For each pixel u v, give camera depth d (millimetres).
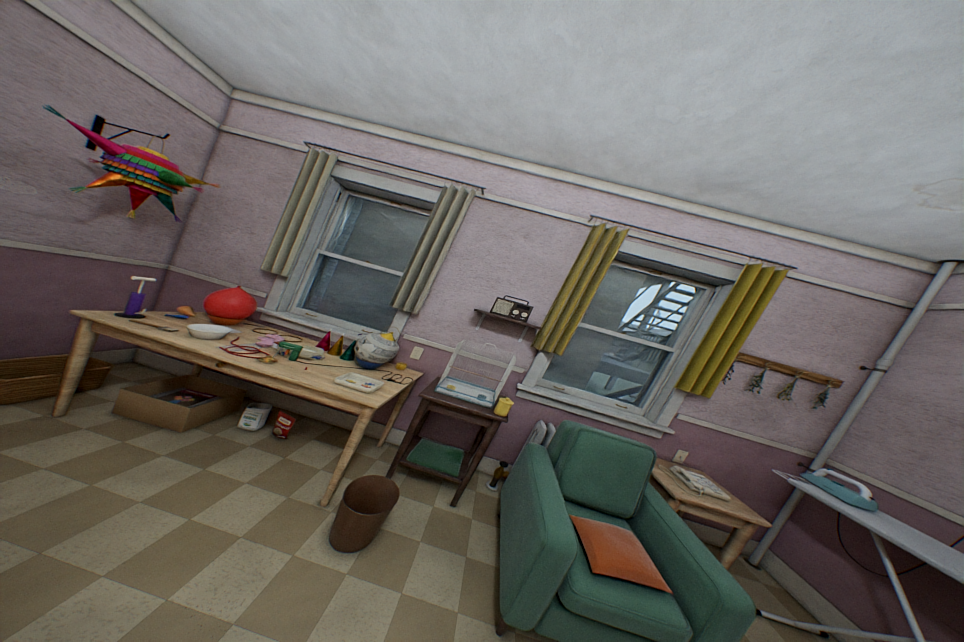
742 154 1210
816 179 1232
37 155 1298
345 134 1819
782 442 1735
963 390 1339
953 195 1120
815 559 1530
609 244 1688
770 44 800
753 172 1294
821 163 1144
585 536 1027
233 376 1994
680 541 1037
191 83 1653
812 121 984
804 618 1406
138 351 2024
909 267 1599
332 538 1096
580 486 1252
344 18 1098
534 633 989
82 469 1122
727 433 1757
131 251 1756
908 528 1216
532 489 1129
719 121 1085
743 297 1584
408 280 1739
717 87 960
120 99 1442
